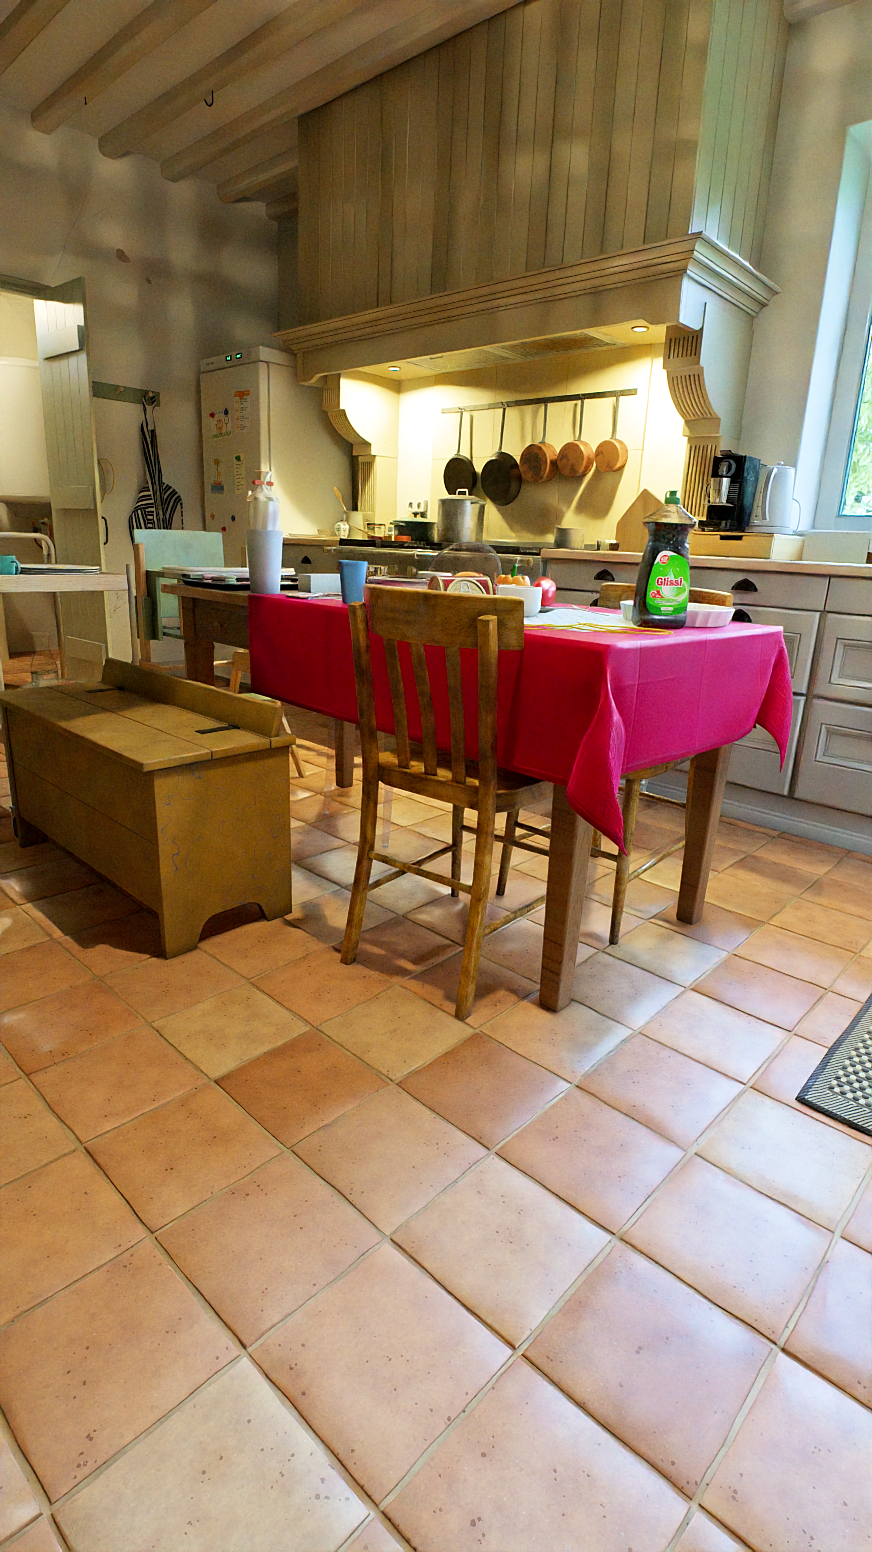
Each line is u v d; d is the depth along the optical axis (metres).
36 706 1.956
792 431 2.980
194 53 3.163
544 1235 1.050
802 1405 0.843
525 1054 1.430
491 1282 0.978
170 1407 0.816
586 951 1.807
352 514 4.281
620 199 2.669
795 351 2.918
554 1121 1.264
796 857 2.437
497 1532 0.721
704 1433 0.813
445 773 1.563
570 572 2.986
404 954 1.759
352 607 1.484
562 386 3.596
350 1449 0.785
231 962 1.691
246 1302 0.936
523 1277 0.987
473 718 1.503
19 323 5.220
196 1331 0.898
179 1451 0.775
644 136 2.570
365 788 1.627
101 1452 0.769
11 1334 0.880
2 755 3.125
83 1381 0.835
